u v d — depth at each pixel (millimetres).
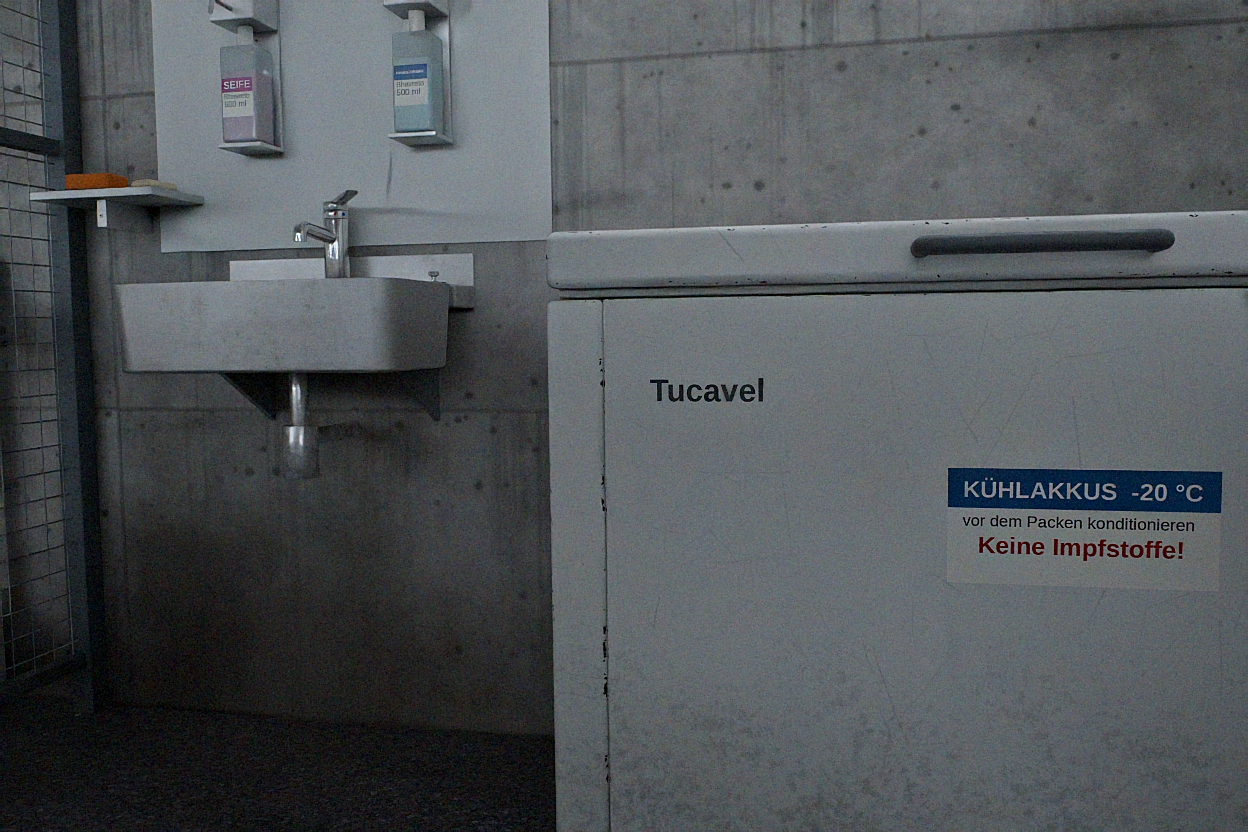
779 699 1111
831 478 1082
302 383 1741
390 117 1886
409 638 1962
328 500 1978
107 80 2011
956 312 1042
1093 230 960
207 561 2043
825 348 1073
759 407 1092
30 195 1881
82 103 2027
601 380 1129
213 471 2026
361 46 1888
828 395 1076
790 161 1747
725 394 1098
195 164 1978
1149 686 1030
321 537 1986
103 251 2042
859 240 1052
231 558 2031
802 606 1098
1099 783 1047
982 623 1060
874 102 1711
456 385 1905
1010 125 1669
